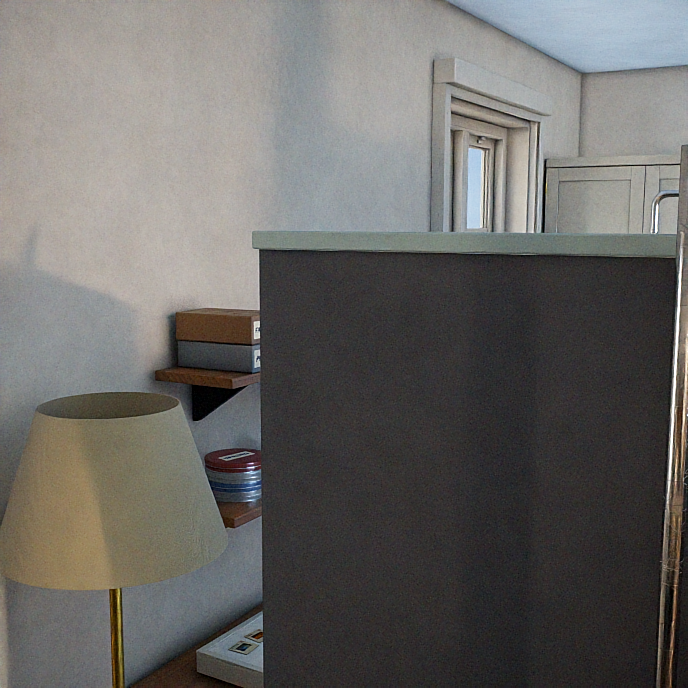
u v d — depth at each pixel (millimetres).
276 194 2358
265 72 2278
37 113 1663
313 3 2449
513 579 980
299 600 1126
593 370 910
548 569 959
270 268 1090
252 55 2225
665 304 869
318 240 1046
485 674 1010
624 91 4663
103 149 1813
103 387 1858
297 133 2425
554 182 4276
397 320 1013
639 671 923
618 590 924
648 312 877
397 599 1055
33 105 1654
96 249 1815
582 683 955
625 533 913
